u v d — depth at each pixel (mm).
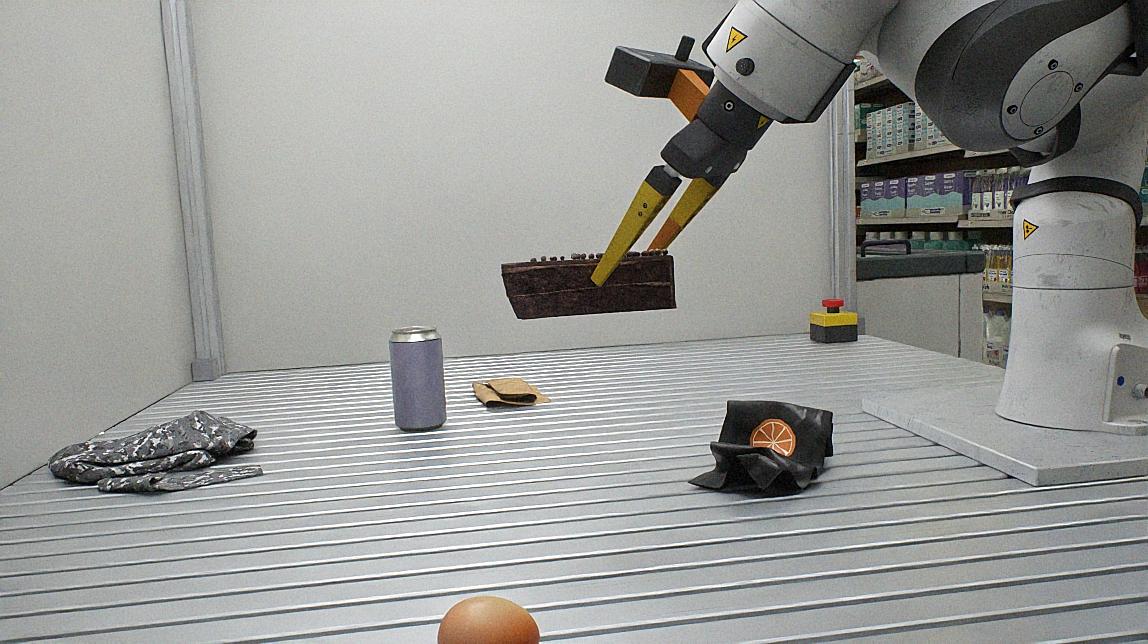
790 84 547
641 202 594
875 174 5824
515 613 450
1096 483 728
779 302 1732
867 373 1276
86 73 1144
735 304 1718
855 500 711
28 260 956
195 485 845
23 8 982
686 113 610
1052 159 822
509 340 1657
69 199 1069
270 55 1536
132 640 520
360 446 981
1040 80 487
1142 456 737
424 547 652
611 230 1664
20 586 614
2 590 608
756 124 583
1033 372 862
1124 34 499
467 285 1634
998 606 510
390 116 1579
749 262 1713
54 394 997
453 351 1644
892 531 638
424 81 1581
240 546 673
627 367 1430
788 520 671
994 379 1182
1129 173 837
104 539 705
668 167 584
